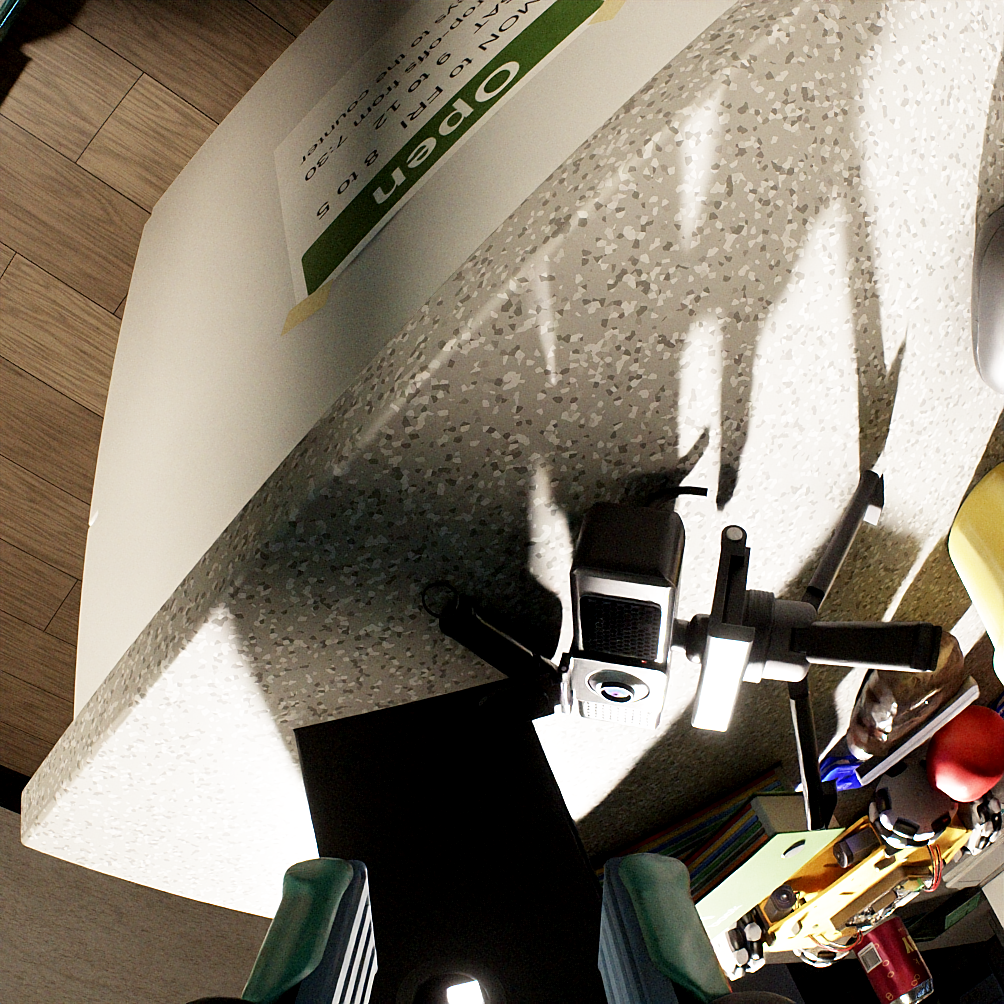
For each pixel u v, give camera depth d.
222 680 0.288
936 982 6.228
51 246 1.010
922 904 0.872
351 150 0.460
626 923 0.113
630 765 0.396
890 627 0.211
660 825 0.448
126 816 0.322
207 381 0.440
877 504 0.304
